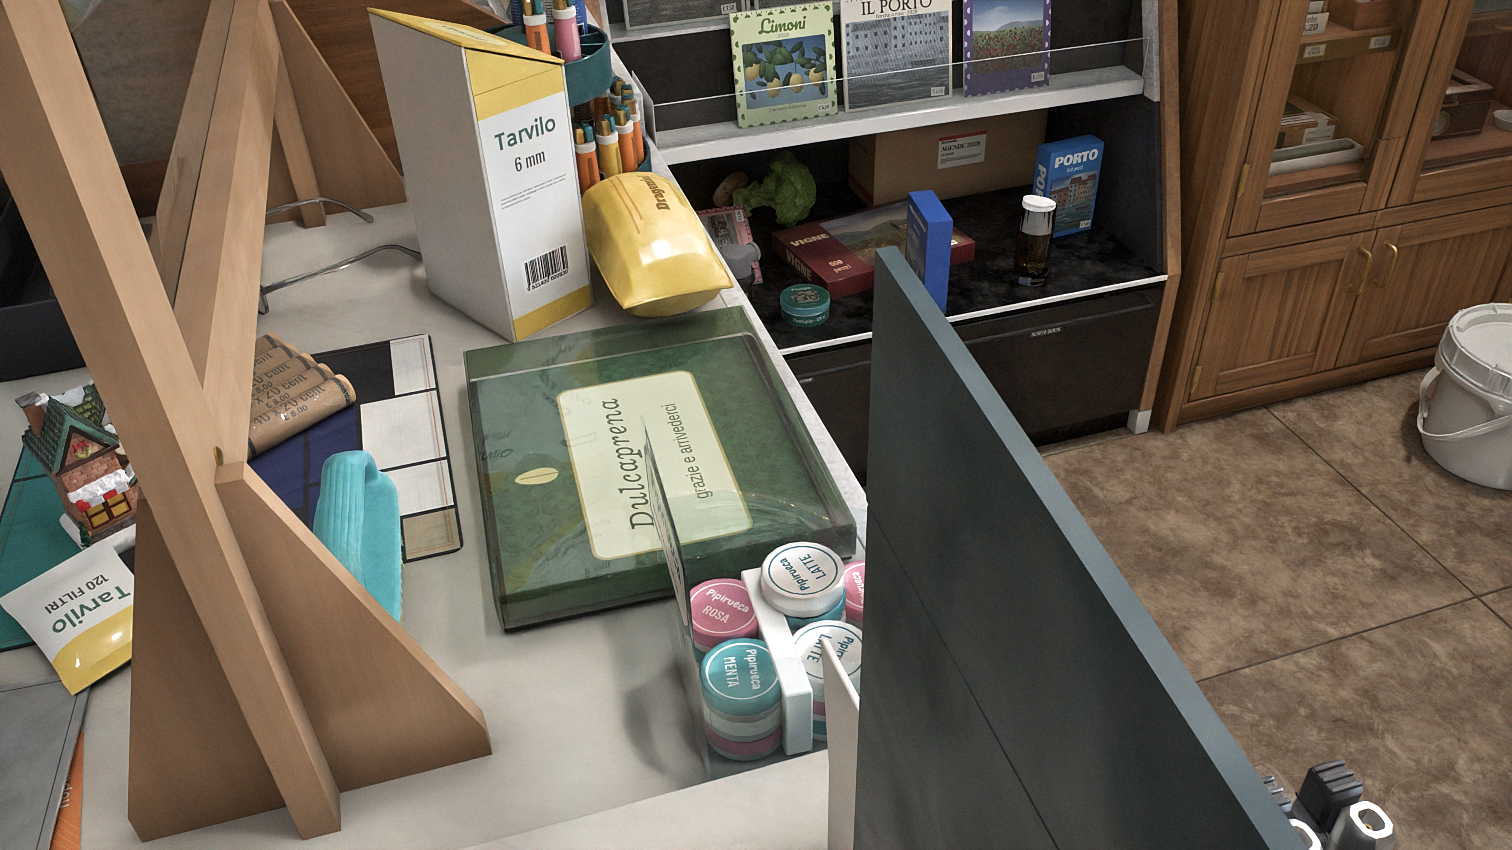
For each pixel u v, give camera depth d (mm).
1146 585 2083
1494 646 1940
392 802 564
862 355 2095
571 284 909
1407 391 2536
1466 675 1892
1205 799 100
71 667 625
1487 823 1668
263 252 1030
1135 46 2248
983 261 2268
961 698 157
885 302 157
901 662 182
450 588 683
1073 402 2329
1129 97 2186
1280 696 1871
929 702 172
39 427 676
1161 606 2040
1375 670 1908
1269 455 2370
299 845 546
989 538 137
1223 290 2246
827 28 1949
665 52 1903
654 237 867
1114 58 2169
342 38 1059
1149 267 2233
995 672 143
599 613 663
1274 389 2462
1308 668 1916
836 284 2149
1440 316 2504
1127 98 2193
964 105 2046
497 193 822
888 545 177
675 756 582
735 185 2427
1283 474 2320
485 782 572
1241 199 2126
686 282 870
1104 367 2299
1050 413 2327
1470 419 2224
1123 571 2113
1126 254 2277
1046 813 135
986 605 142
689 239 872
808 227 2316
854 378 2120
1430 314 2490
